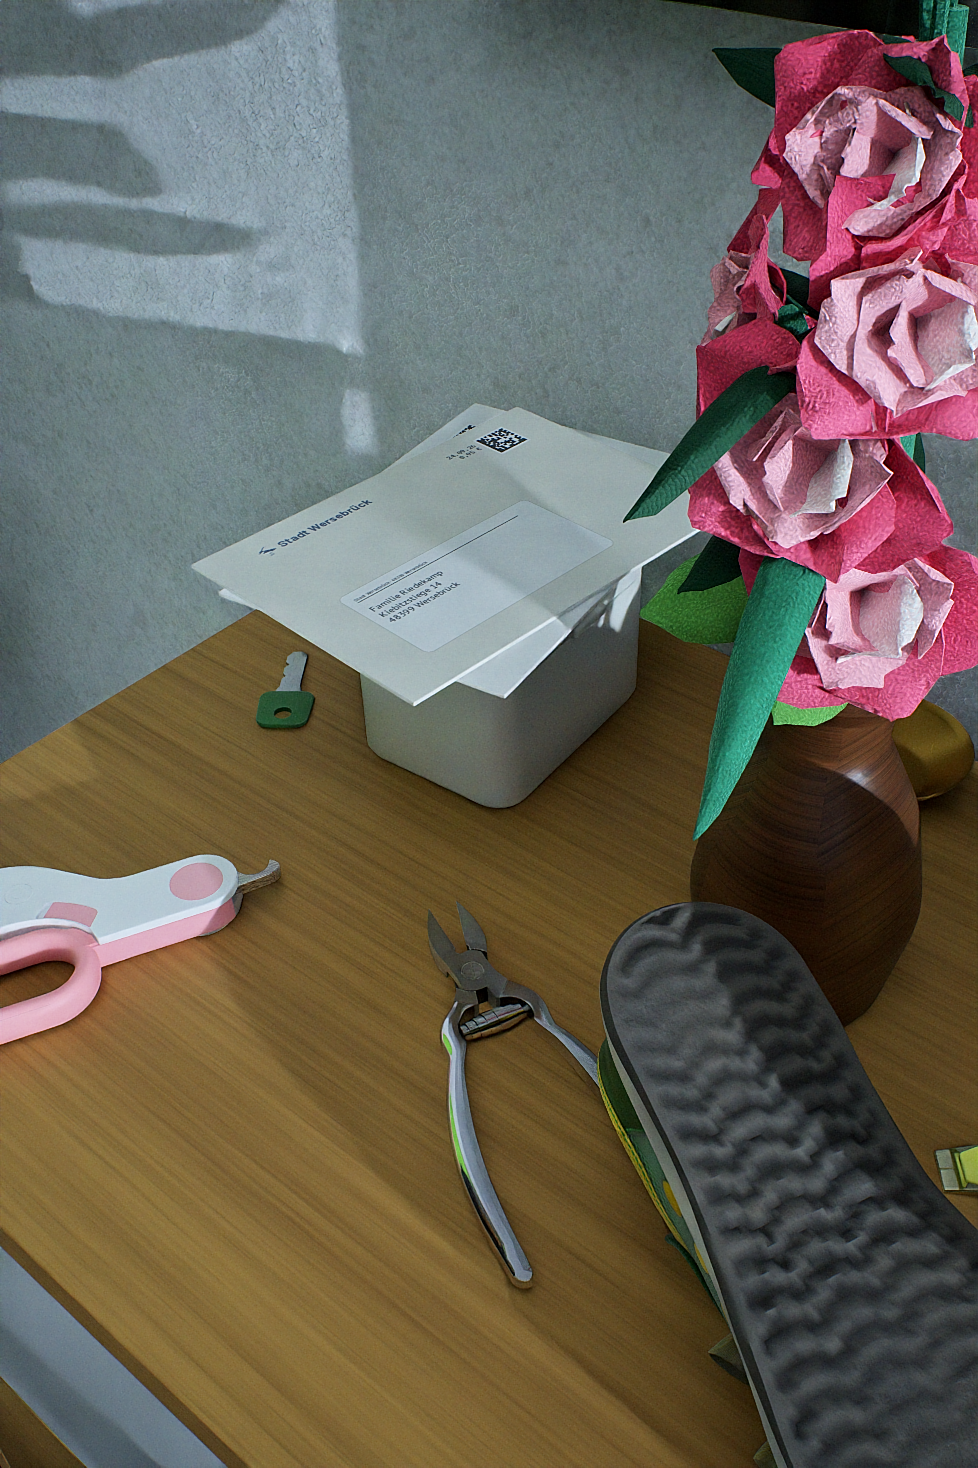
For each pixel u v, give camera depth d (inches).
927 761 21.46
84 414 34.60
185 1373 14.53
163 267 29.54
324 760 22.01
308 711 22.82
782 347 11.88
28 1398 21.89
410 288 25.17
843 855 15.65
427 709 20.52
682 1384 14.32
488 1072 17.36
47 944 18.53
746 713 12.18
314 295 26.88
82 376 33.70
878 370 11.19
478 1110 16.93
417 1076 17.33
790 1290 12.50
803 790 15.56
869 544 11.93
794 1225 12.79
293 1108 17.02
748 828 16.04
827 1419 11.88
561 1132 16.66
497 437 21.97
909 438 13.35
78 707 43.63
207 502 32.92
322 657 24.11
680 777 21.50
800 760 15.49
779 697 13.20
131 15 26.26
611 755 21.94
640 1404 14.17
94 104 28.31
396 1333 14.81
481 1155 16.09
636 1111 13.60
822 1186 13.01
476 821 20.85
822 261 10.95
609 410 23.55
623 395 23.19
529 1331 14.79
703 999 13.84
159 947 18.93
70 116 29.00
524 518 20.08
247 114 25.54
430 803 21.18
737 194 20.03
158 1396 14.96
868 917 16.10
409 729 21.04
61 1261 15.54
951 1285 12.60
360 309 26.24
